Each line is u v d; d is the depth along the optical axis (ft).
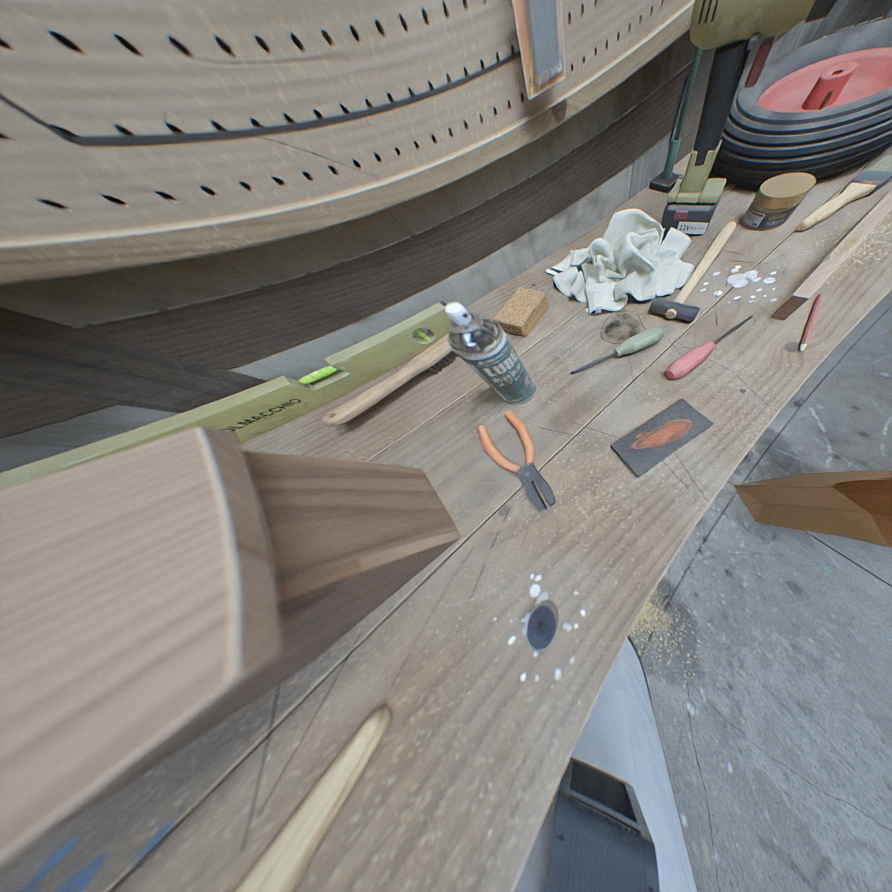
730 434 1.046
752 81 1.338
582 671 0.749
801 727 2.543
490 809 0.688
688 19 1.564
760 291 1.460
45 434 1.062
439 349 1.266
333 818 0.691
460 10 0.982
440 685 0.767
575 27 1.216
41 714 0.375
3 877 0.768
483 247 1.465
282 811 0.731
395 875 0.679
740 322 1.297
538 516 0.938
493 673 0.764
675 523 0.895
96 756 0.353
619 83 1.436
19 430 1.034
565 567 0.855
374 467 0.845
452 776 0.709
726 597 2.883
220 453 0.524
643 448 1.002
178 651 0.381
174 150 0.802
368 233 1.130
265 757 0.766
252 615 0.398
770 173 1.824
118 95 0.753
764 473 3.474
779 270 1.528
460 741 0.726
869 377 4.106
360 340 1.339
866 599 2.874
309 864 0.700
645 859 1.023
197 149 0.813
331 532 0.587
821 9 1.195
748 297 1.446
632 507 0.930
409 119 0.987
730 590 2.907
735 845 2.366
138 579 0.424
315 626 0.638
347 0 0.853
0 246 0.776
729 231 1.642
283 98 0.843
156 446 0.526
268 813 0.733
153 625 0.397
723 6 1.215
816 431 3.727
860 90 1.962
